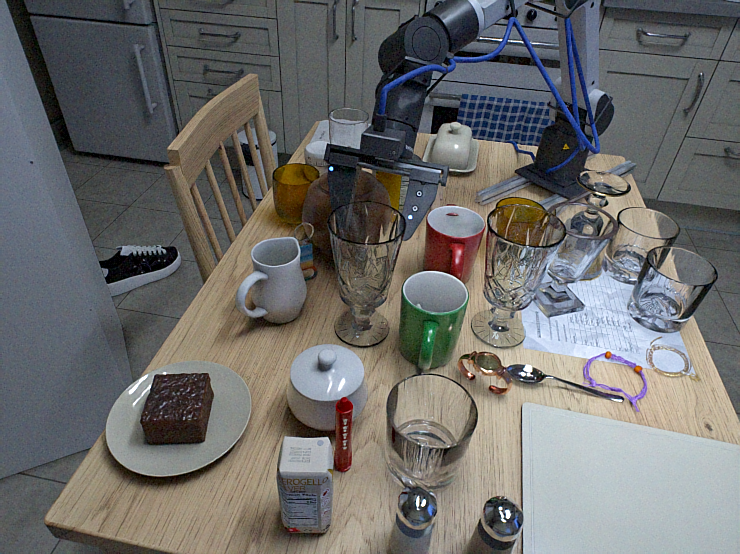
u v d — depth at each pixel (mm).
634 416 602
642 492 524
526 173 1006
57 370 1184
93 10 2135
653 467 546
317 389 525
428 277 646
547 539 483
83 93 2381
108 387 1279
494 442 568
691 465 550
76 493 504
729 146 2030
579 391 628
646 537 489
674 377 651
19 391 1171
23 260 1004
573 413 596
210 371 611
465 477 534
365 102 2205
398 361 653
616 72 1952
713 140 2028
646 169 2155
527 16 1845
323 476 419
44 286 1053
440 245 721
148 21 2129
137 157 2543
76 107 2434
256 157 1141
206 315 703
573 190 961
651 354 678
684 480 536
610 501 515
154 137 2454
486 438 571
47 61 2316
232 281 761
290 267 641
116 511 492
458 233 789
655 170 2142
